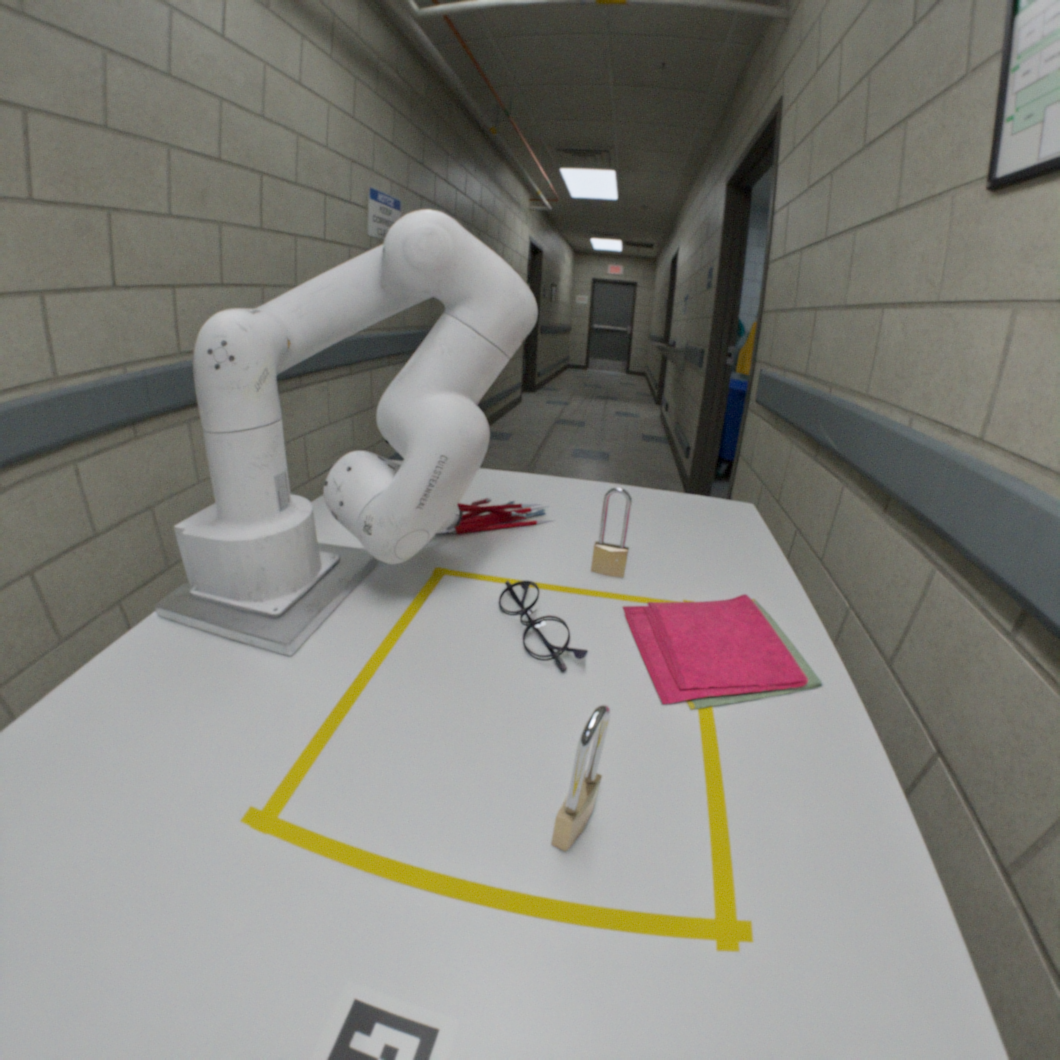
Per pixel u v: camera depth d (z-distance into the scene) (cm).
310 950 19.0
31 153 56.4
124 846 21.5
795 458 129.1
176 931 18.0
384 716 35.3
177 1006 14.7
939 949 17.7
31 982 13.2
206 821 24.6
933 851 46.9
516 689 39.2
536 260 606.5
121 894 18.9
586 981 18.9
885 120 67.1
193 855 22.3
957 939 17.9
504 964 19.6
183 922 18.6
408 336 259.3
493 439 428.6
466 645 44.0
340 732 33.3
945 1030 13.8
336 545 57.0
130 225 85.6
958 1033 13.5
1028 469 42.4
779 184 139.8
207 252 113.2
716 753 33.2
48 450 78.9
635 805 29.2
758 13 110.8
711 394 290.6
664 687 39.3
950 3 40.6
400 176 210.0
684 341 399.1
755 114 163.6
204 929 18.6
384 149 188.2
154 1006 14.4
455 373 41.5
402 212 222.7
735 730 35.3
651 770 31.9
